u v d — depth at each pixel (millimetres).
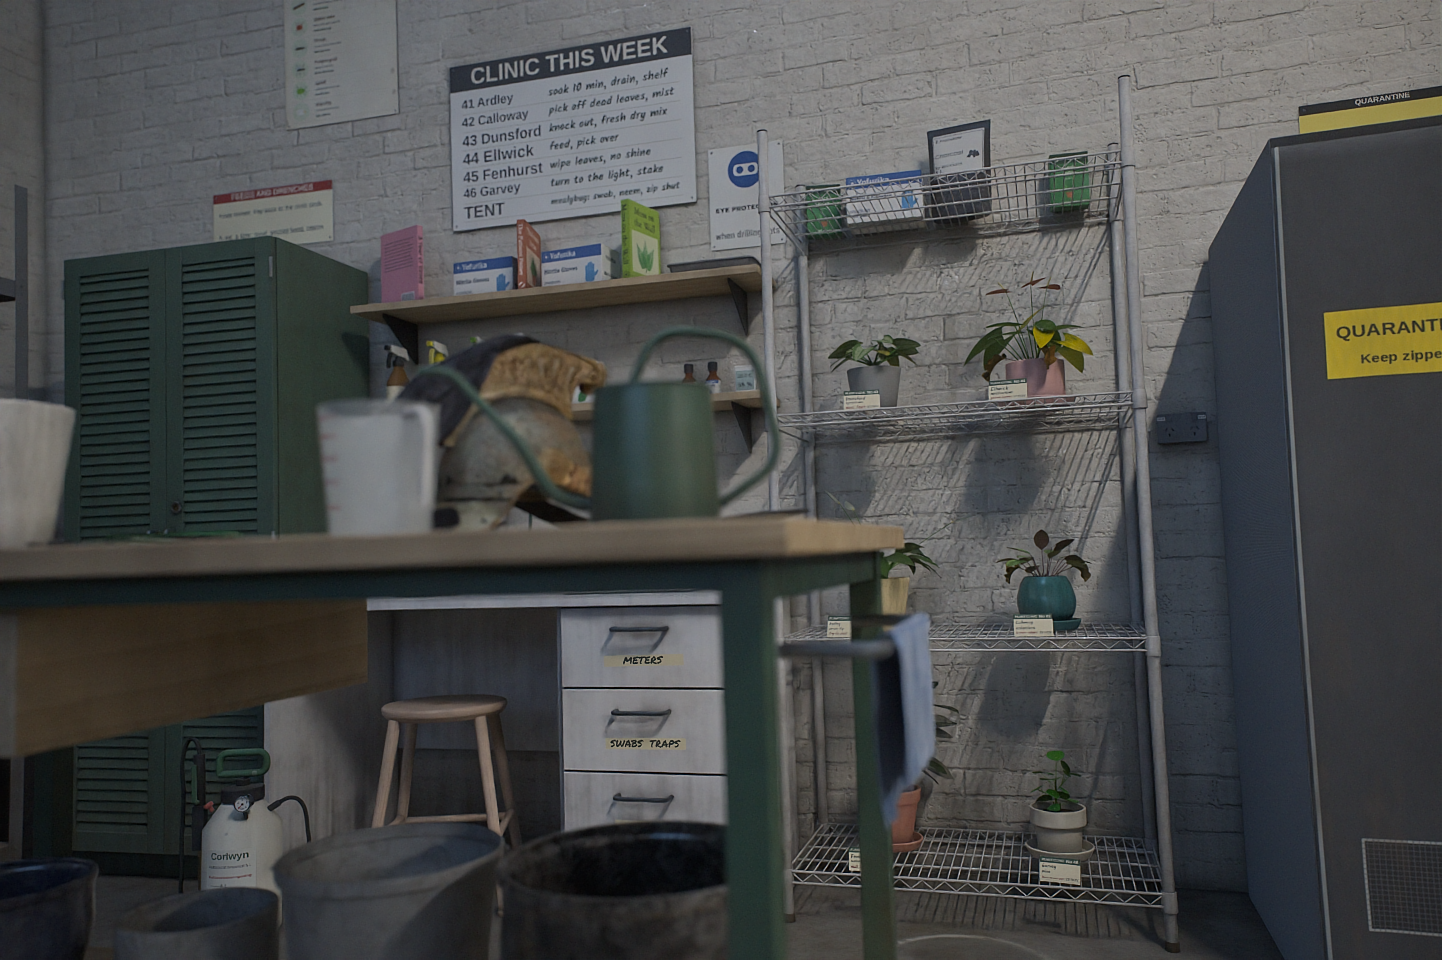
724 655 910
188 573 1075
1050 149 2958
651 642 2580
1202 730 2783
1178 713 2801
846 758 3034
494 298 3168
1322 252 2004
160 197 3796
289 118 3657
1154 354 2858
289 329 3159
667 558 900
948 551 2982
